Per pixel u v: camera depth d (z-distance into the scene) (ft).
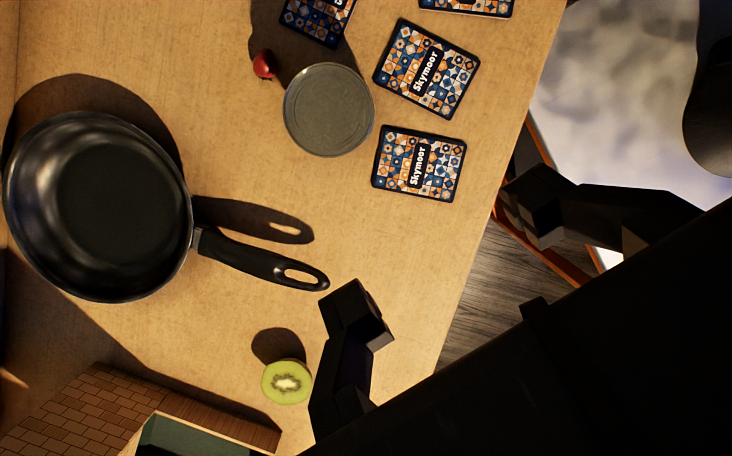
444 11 1.299
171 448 1.762
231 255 1.403
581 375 0.235
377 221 1.486
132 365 1.704
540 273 4.515
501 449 0.241
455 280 1.519
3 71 1.393
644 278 0.265
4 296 1.667
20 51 1.429
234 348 1.651
